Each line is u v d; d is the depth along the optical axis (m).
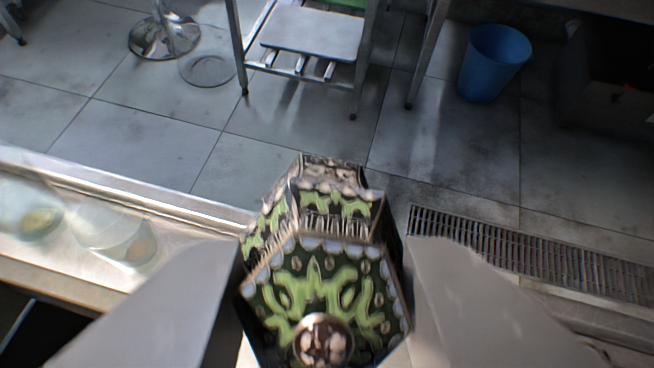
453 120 1.677
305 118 1.644
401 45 1.924
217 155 1.522
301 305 0.086
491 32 1.655
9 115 1.579
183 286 0.086
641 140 1.594
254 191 1.444
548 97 1.779
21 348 0.597
